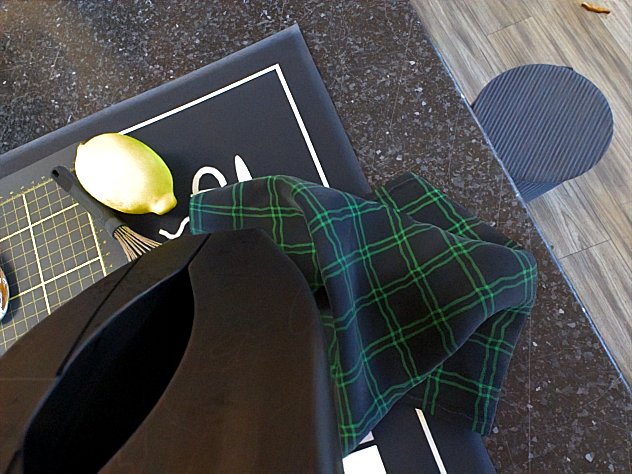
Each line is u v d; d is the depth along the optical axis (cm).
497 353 19.6
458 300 18.3
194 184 25.4
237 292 7.0
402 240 21.6
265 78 26.3
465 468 19.4
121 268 8.9
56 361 5.9
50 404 5.4
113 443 6.7
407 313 20.1
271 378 5.1
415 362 19.2
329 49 26.4
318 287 21.7
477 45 122.7
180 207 25.2
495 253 18.3
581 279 102.9
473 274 18.3
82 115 28.6
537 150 78.6
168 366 8.5
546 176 77.0
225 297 6.9
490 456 19.6
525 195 87.6
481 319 18.1
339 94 25.5
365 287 21.0
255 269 7.9
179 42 28.6
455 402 19.2
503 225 22.0
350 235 20.8
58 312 7.2
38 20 31.5
